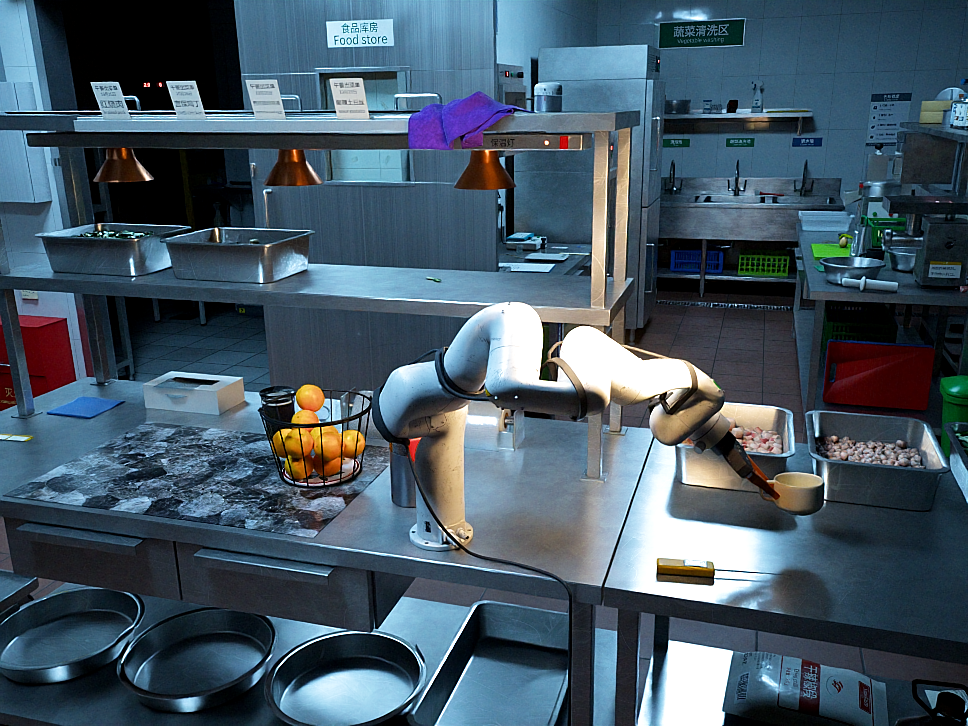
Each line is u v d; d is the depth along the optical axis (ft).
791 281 23.797
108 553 6.176
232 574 5.896
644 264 19.105
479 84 11.606
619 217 6.859
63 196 14.321
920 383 13.313
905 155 15.773
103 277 7.413
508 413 7.173
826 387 13.738
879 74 23.675
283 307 13.466
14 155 13.916
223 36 21.562
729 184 25.499
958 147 23.614
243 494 6.305
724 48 24.605
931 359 13.172
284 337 13.613
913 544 5.495
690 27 24.685
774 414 6.965
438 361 4.827
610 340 4.601
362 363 13.330
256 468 6.753
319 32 12.061
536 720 6.869
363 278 7.243
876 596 4.930
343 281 7.131
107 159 7.461
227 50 21.635
